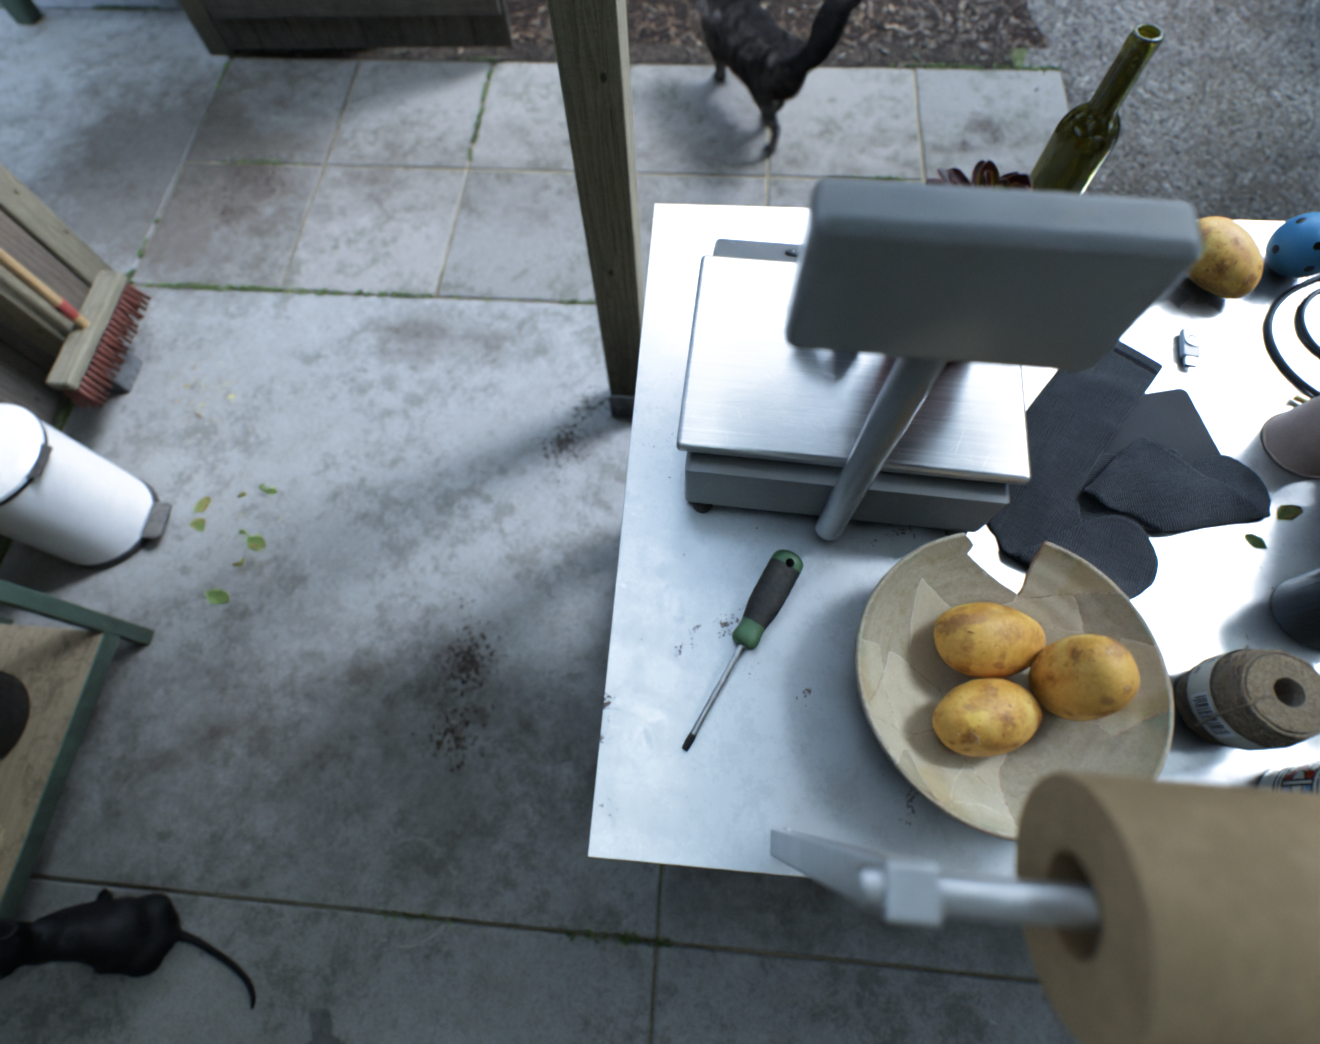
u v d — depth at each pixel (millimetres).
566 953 1337
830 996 1293
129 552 1679
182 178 2191
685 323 820
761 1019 1283
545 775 1463
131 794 1483
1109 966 259
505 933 1354
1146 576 677
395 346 1906
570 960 1332
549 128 2210
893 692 611
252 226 2100
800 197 2054
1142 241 315
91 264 1897
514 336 1902
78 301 1878
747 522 720
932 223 323
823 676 656
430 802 1452
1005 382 650
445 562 1657
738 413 649
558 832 1419
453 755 1486
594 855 606
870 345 401
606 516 1685
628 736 643
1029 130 2119
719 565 703
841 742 633
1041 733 611
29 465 1388
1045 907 269
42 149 2268
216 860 1426
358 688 1550
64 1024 1326
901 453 627
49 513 1465
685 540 715
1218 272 765
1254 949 234
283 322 1954
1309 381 756
